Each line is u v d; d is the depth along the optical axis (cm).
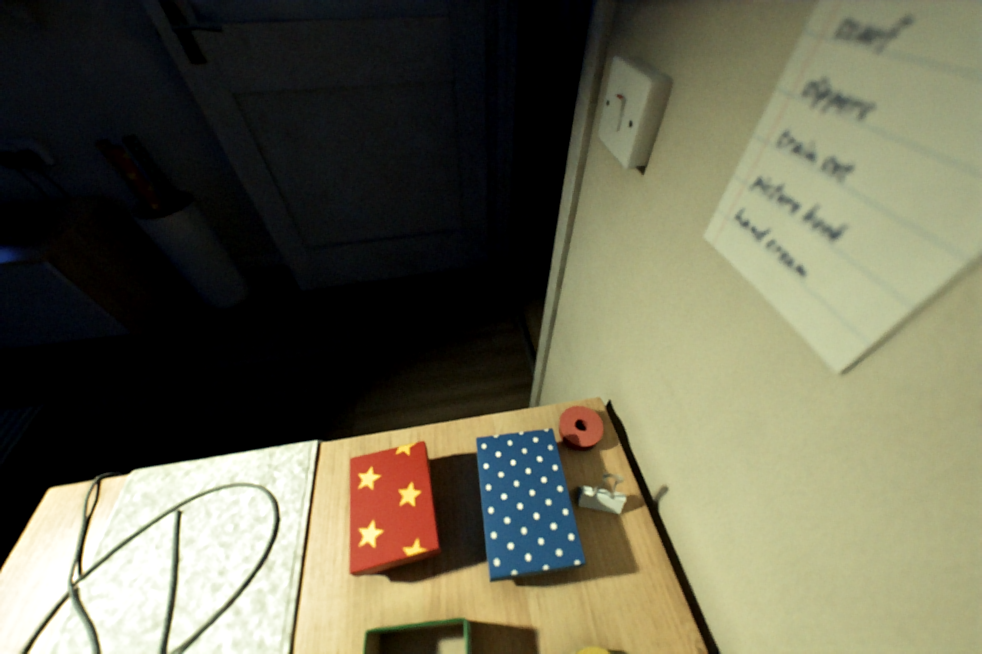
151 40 116.6
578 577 41.4
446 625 38.2
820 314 23.1
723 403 33.0
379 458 44.7
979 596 17.6
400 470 43.7
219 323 161.5
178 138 137.7
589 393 66.7
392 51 114.2
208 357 149.4
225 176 150.6
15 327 136.9
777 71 23.9
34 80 118.6
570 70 342.9
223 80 110.4
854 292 21.0
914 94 17.4
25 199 143.4
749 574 32.6
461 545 43.3
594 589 40.7
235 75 110.2
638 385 48.1
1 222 125.1
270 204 140.8
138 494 46.3
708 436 35.6
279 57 109.3
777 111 24.2
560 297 76.2
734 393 31.5
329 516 45.2
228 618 38.4
